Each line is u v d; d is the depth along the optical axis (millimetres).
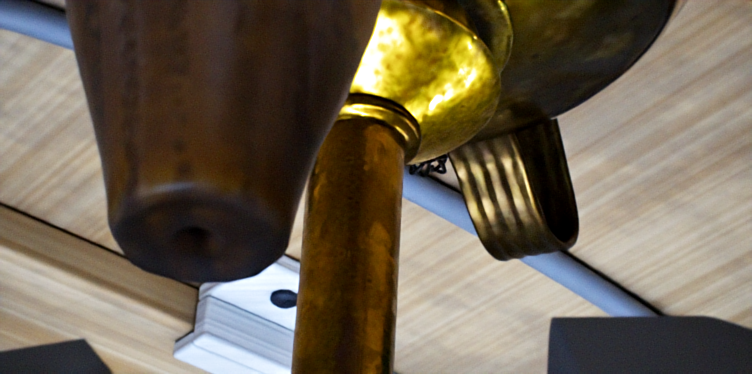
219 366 444
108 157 131
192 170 126
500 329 456
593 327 128
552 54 287
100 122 133
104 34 132
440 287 441
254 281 433
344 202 254
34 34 359
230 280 134
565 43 285
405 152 268
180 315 438
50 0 360
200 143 126
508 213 326
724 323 129
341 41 135
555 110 309
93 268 428
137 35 130
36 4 359
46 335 444
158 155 127
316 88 133
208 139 127
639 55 298
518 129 316
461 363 471
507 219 327
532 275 435
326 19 134
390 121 263
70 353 125
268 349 443
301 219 420
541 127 346
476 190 325
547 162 347
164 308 436
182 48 129
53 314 436
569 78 296
